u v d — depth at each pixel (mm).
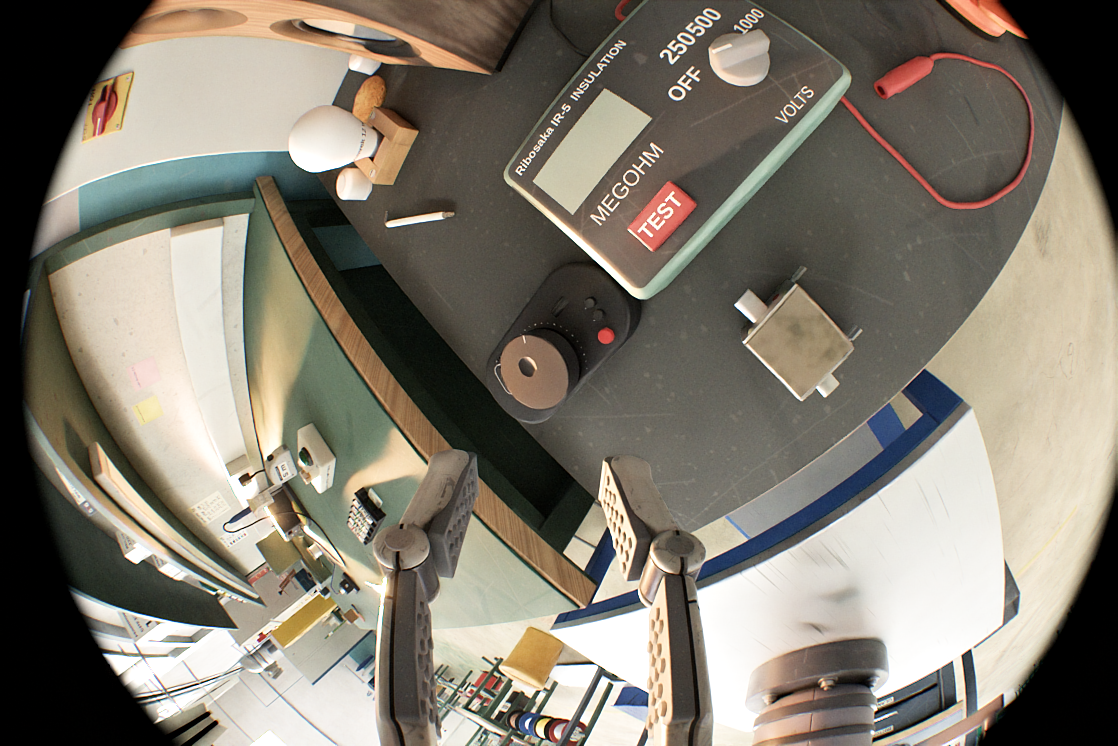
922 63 69
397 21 102
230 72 124
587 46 169
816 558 213
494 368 242
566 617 421
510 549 282
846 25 91
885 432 618
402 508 348
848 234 149
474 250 256
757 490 220
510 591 311
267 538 796
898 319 147
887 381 160
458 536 72
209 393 443
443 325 293
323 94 254
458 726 1841
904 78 83
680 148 130
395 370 369
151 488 340
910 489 164
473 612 383
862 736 94
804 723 154
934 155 100
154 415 319
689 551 60
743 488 224
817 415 188
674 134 129
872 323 156
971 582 129
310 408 392
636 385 236
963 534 138
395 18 99
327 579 874
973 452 130
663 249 149
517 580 296
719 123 119
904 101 97
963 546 138
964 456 135
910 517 166
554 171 156
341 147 193
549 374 199
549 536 346
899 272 139
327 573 883
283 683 3790
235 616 1102
